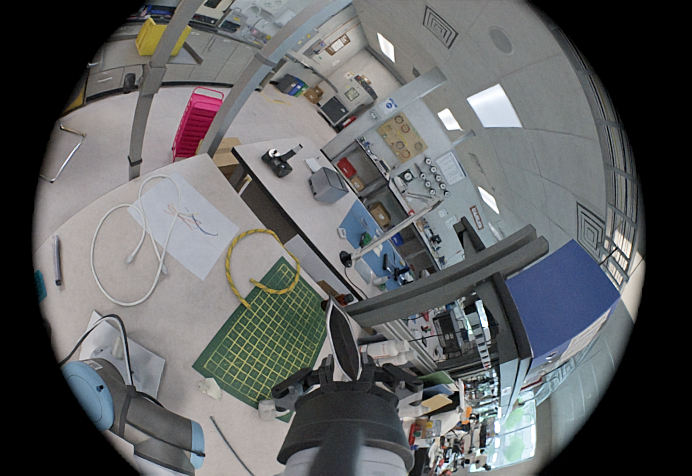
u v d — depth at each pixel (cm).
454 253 364.9
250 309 45.0
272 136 239.1
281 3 112.9
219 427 21.3
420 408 52.6
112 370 7.5
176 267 33.8
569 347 14.7
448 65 158.1
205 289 37.9
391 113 260.7
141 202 29.7
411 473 38.9
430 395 71.4
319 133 392.7
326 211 97.9
